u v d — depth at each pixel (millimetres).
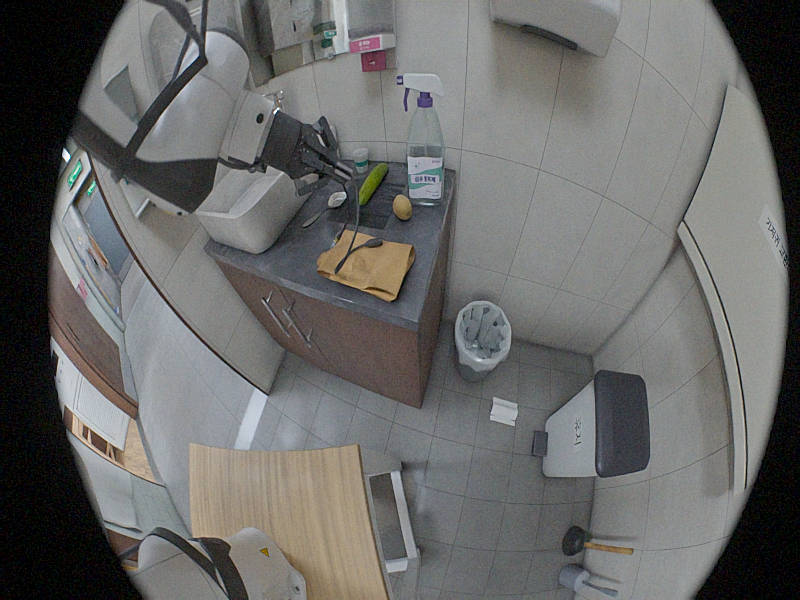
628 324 744
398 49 439
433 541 653
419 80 353
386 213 531
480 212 720
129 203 188
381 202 558
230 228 418
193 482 194
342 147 690
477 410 961
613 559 293
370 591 169
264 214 433
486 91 462
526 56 363
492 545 617
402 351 509
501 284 912
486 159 592
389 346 512
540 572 491
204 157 126
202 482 203
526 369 1049
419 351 517
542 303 905
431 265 439
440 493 770
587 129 411
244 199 628
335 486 258
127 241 204
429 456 861
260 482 241
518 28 322
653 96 232
